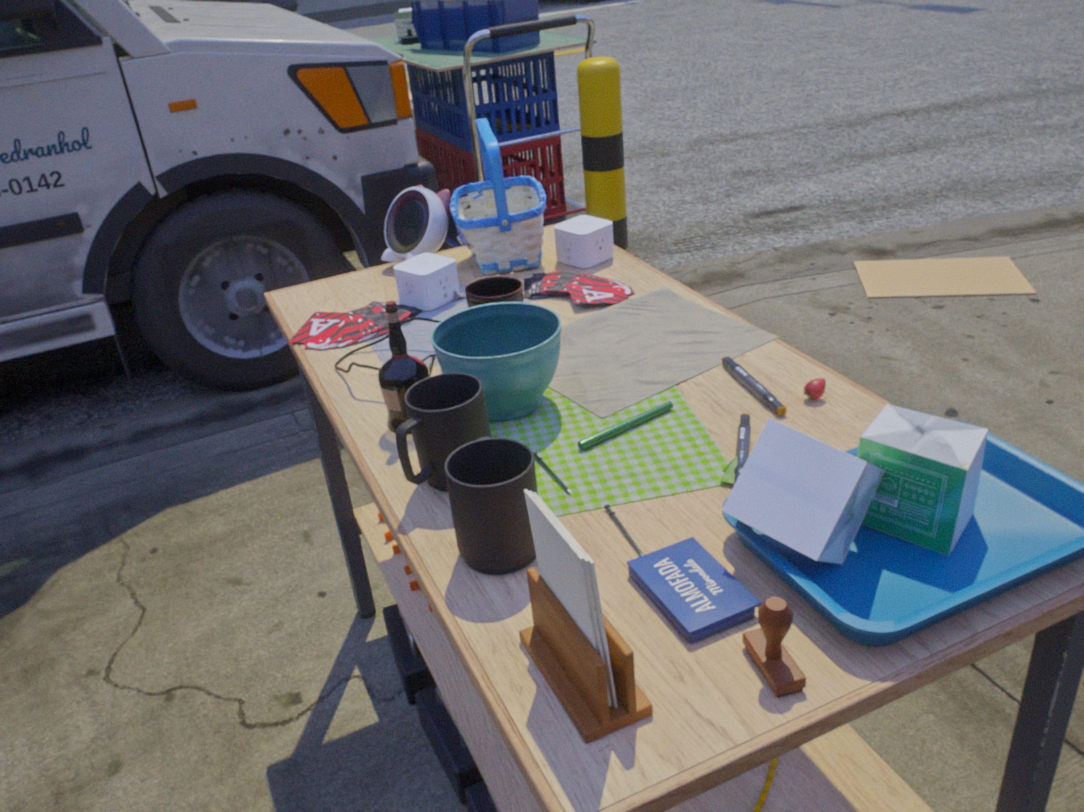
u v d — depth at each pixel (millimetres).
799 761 1240
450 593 884
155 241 2580
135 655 1900
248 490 2402
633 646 802
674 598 827
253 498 2367
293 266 2777
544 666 774
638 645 802
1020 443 2275
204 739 1690
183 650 1900
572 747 715
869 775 1212
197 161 2506
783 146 4787
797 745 719
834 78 6102
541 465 1061
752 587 853
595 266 1588
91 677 1856
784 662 749
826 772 1221
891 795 1183
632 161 4796
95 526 2321
